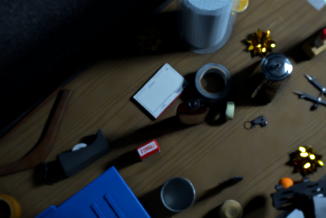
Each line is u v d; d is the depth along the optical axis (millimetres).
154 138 1411
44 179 1392
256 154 1395
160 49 1469
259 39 1454
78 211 1153
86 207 1155
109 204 1155
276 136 1405
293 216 1440
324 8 1487
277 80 1284
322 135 1403
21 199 1381
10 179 1394
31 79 2228
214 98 1390
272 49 1462
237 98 1432
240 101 1429
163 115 1425
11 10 2304
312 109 1420
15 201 1352
